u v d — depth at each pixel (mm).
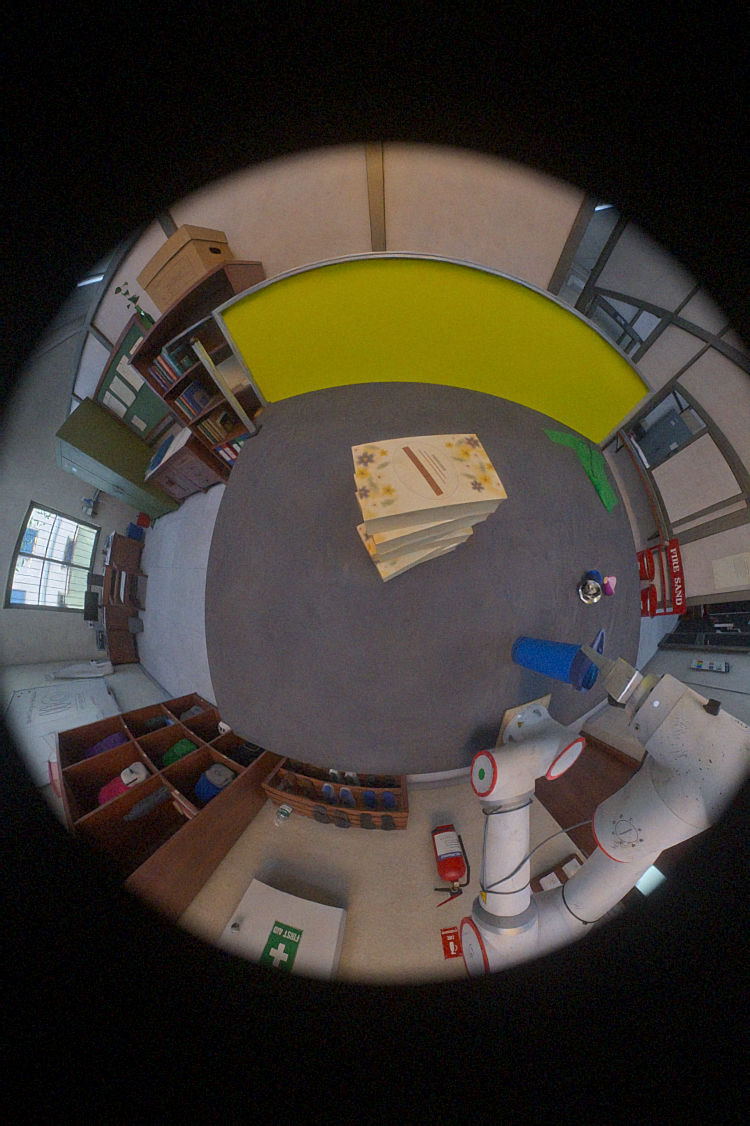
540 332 179
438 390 582
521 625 414
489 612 424
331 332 329
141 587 1299
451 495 217
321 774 838
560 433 552
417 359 478
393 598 437
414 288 155
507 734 324
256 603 439
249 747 774
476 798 591
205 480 1274
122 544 902
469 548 454
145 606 1238
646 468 459
